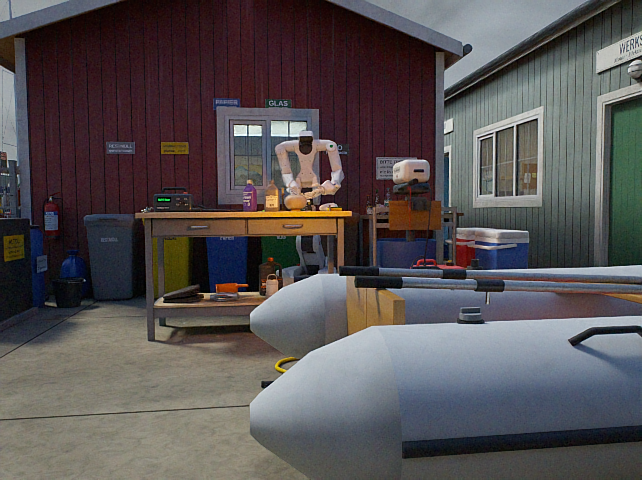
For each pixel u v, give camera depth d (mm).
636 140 5328
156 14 5661
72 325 4115
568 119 6332
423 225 4203
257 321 1937
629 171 5433
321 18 5899
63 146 5606
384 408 932
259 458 1876
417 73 6079
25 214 5585
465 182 9383
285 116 5902
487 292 1467
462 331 1067
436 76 6104
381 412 931
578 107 6136
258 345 3451
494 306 1937
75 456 1903
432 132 6141
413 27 5838
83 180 5651
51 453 1928
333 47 5934
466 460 935
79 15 5558
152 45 5672
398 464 920
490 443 925
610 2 5338
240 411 2319
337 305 1867
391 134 6076
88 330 3935
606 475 998
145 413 2305
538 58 6965
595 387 982
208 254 5296
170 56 5703
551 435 943
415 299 1911
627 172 5462
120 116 5667
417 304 1904
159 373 2871
